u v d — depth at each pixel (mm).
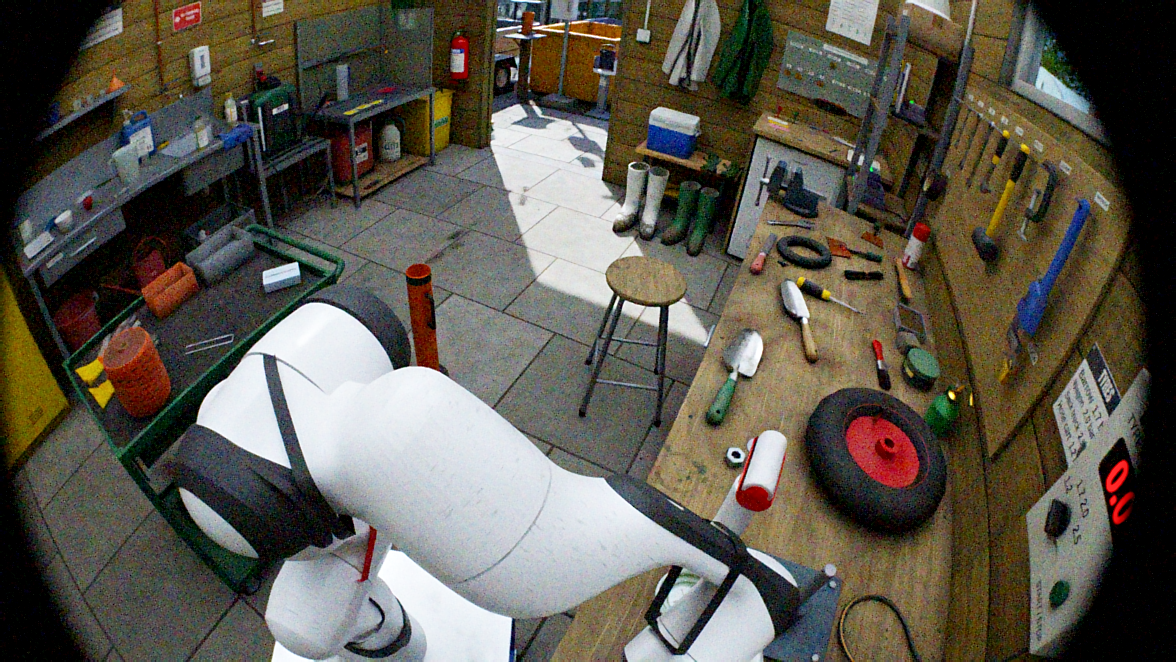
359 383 313
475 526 272
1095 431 445
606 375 2368
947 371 1155
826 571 605
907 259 1590
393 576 880
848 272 1480
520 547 283
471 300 2677
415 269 1930
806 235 1668
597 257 3088
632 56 3231
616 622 693
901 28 1359
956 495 870
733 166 3290
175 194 2395
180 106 2133
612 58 4812
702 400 1044
